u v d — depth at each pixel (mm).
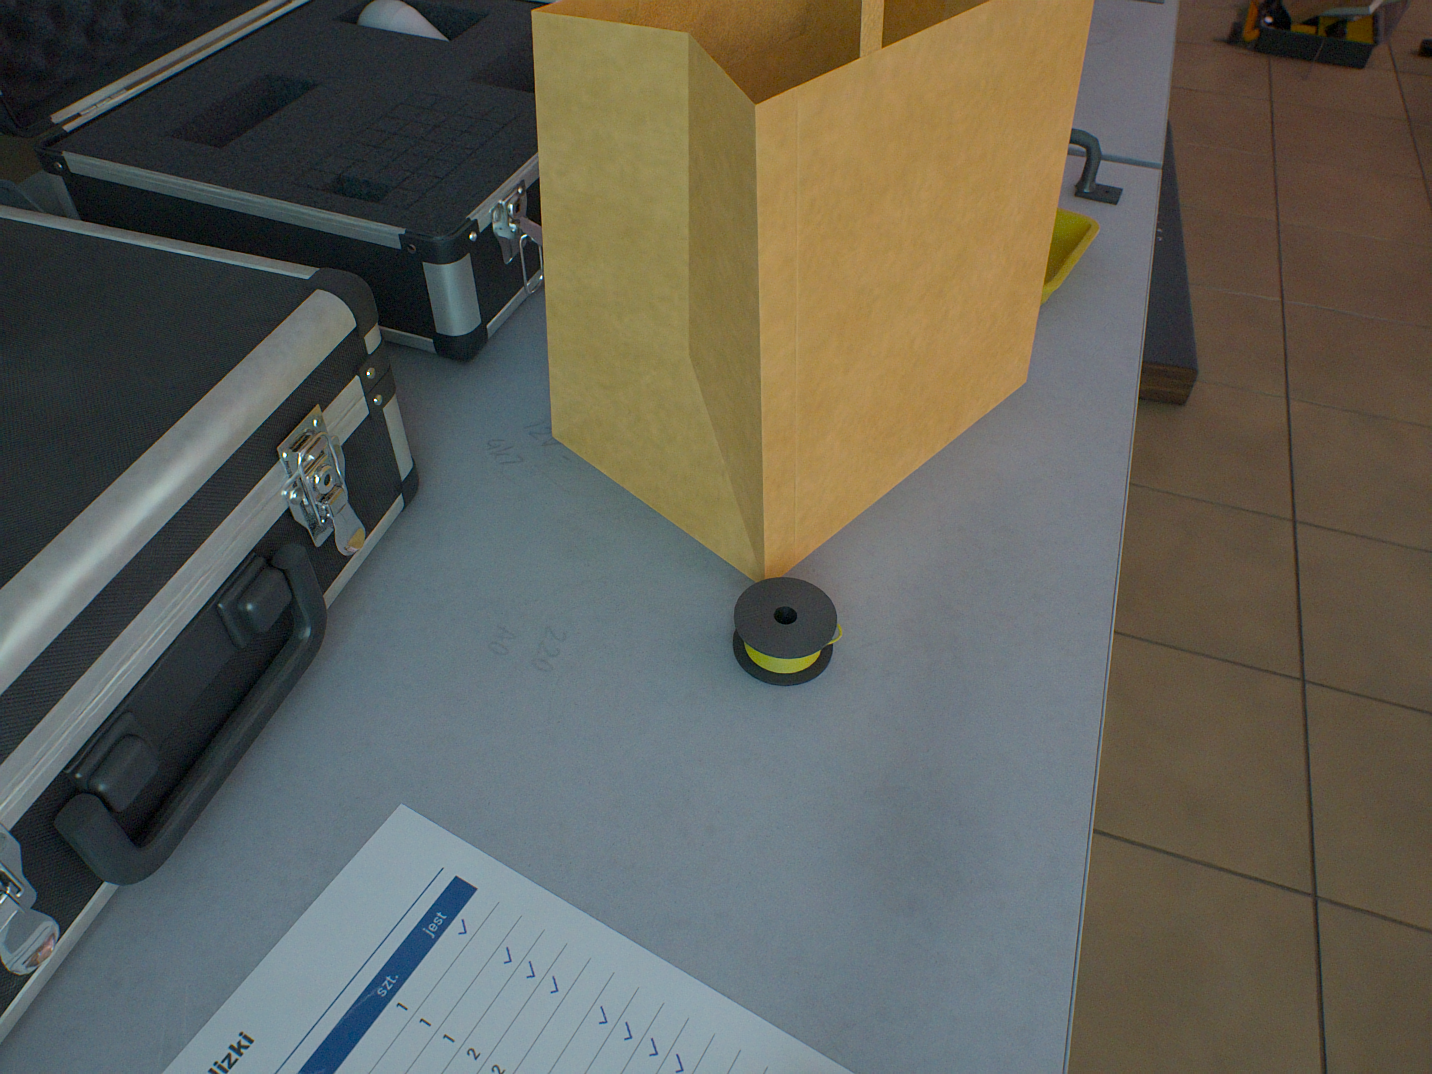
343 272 519
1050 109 570
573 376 620
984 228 574
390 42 866
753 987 428
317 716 517
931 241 541
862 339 536
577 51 475
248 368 465
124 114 768
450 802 485
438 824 477
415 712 519
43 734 385
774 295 466
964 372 636
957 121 509
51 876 407
